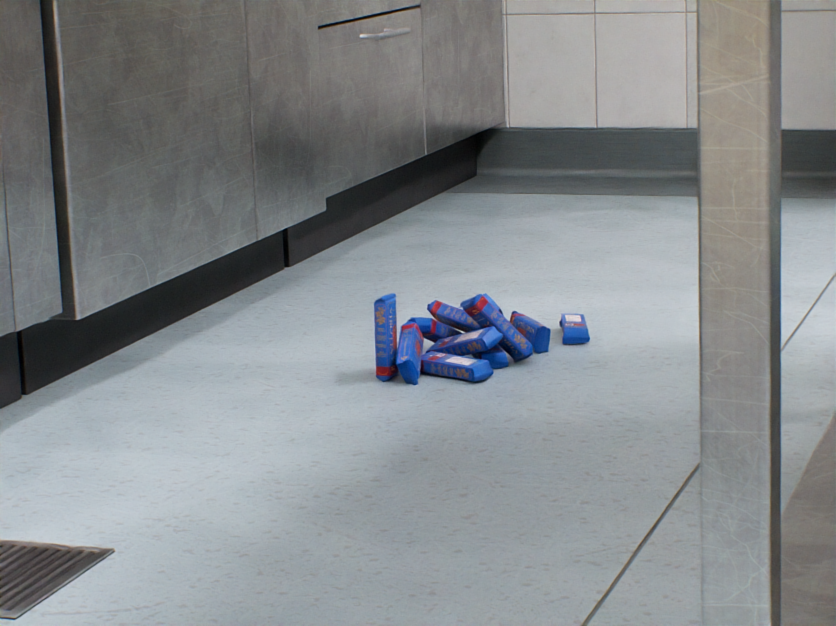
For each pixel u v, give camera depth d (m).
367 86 3.723
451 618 1.865
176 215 2.965
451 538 2.091
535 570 1.985
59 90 2.639
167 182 2.934
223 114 3.107
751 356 1.134
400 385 2.728
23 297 2.585
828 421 2.476
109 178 2.766
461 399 2.644
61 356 2.830
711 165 1.119
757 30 1.096
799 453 2.346
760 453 1.144
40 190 2.616
